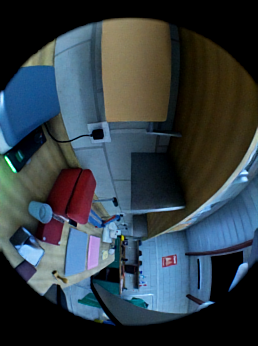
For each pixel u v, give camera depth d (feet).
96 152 1.315
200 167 0.573
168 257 7.142
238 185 2.292
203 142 0.515
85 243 1.538
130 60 0.294
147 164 1.135
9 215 0.232
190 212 0.666
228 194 2.773
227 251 2.221
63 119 0.890
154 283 4.948
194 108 0.530
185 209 0.757
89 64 0.456
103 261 2.360
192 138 0.647
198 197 0.583
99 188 1.996
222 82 0.172
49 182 0.933
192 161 0.679
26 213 0.470
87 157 1.375
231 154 0.285
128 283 5.107
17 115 0.167
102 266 2.140
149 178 0.985
